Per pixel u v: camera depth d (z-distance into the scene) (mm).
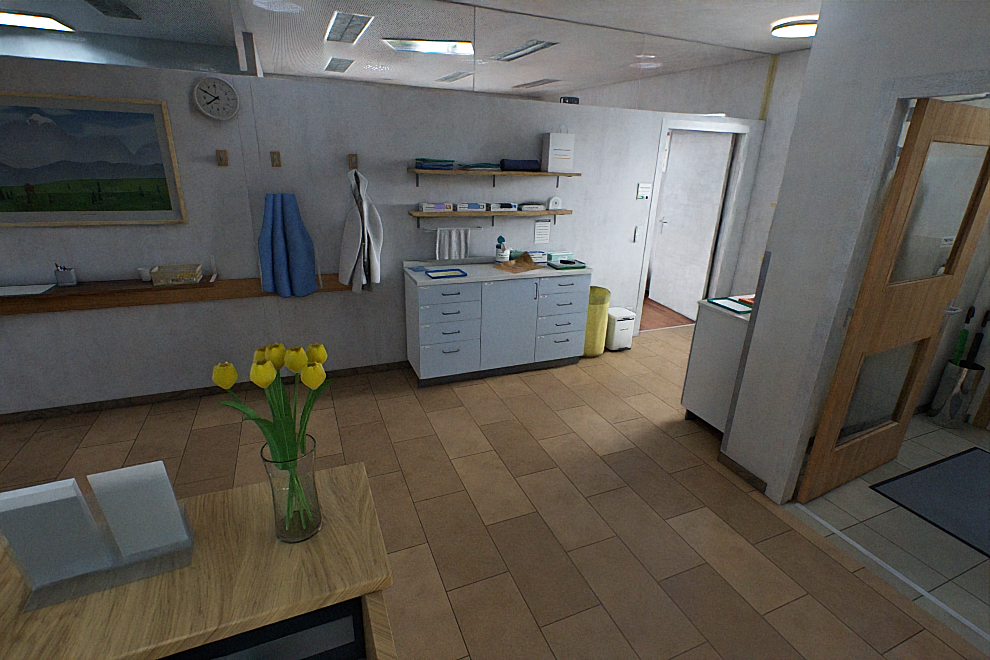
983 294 3467
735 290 5430
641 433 3326
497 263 4048
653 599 2079
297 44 5106
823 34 2214
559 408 3612
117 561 867
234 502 1019
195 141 3070
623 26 3905
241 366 3633
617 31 4068
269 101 3156
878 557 2349
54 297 3031
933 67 1858
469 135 3742
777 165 4812
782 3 3190
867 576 2238
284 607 795
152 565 861
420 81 7548
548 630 1926
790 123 4645
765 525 2528
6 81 2648
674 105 5977
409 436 3188
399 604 2012
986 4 1703
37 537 759
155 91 2911
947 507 2709
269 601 802
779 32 3677
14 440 2987
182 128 3022
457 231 3869
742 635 1937
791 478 2632
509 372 4145
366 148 3481
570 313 4115
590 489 2749
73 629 744
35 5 3960
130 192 3016
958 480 2949
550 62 5563
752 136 4868
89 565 826
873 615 2045
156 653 730
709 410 3296
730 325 3060
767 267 2599
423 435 3205
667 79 6039
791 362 2530
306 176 3386
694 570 2234
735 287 5426
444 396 3722
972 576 2260
